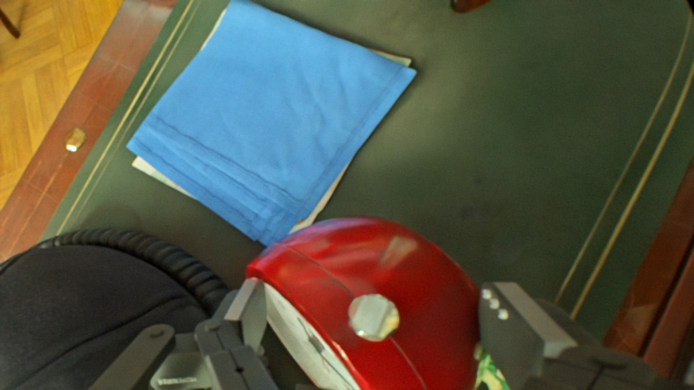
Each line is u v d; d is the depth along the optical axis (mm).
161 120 253
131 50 295
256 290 139
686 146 180
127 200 263
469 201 200
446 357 115
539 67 205
